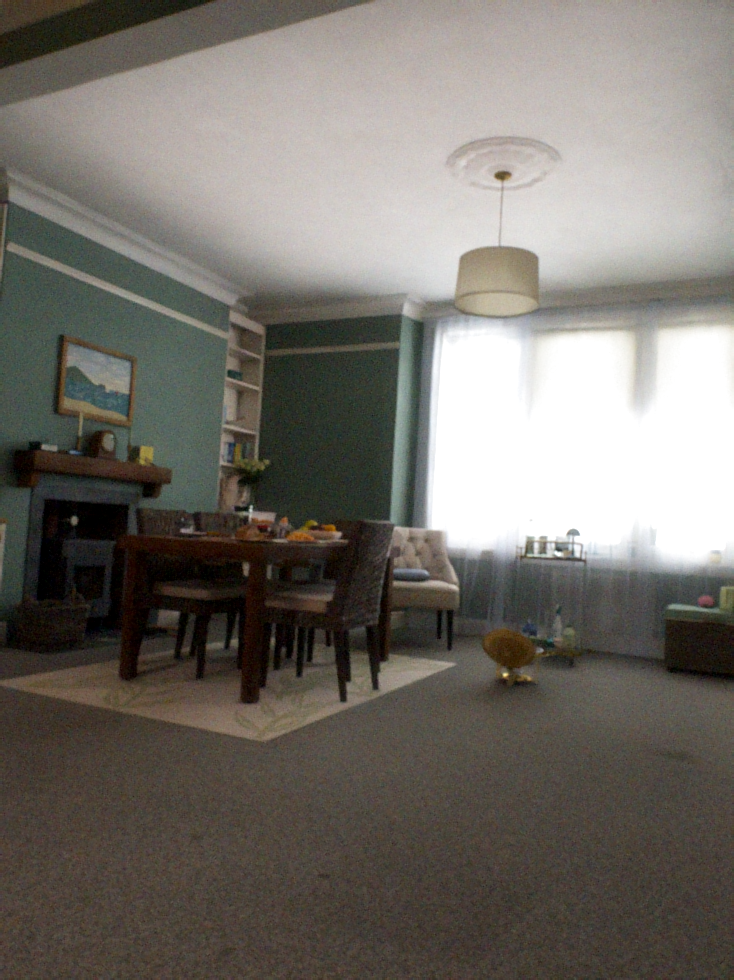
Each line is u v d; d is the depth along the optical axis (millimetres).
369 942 1602
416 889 1850
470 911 1758
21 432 4854
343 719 3433
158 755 2764
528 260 3977
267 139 4042
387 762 2840
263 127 3921
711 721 3820
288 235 5376
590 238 5114
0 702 3378
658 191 4375
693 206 4541
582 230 4989
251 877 1862
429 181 4418
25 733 2938
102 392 5433
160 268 5915
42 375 4984
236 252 5780
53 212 4988
